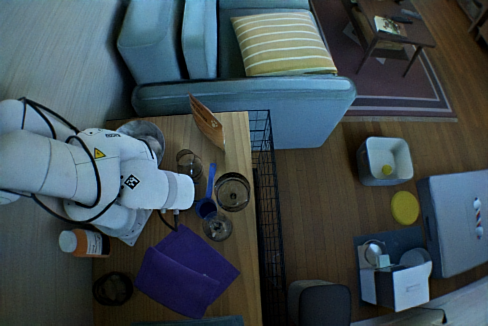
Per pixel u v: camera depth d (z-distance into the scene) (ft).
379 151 4.870
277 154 4.864
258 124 3.645
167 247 2.206
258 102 3.098
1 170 0.729
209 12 3.018
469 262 3.551
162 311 2.009
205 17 2.837
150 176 1.433
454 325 2.373
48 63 1.772
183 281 2.059
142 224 2.237
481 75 5.866
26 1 1.343
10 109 0.977
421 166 4.771
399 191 4.577
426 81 5.585
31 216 1.553
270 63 3.369
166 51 2.759
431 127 5.115
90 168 1.064
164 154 2.540
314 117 3.510
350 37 6.025
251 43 3.481
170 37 2.736
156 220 2.305
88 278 2.223
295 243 4.279
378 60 5.762
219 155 2.536
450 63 5.928
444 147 4.935
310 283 3.517
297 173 4.730
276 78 3.114
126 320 1.963
